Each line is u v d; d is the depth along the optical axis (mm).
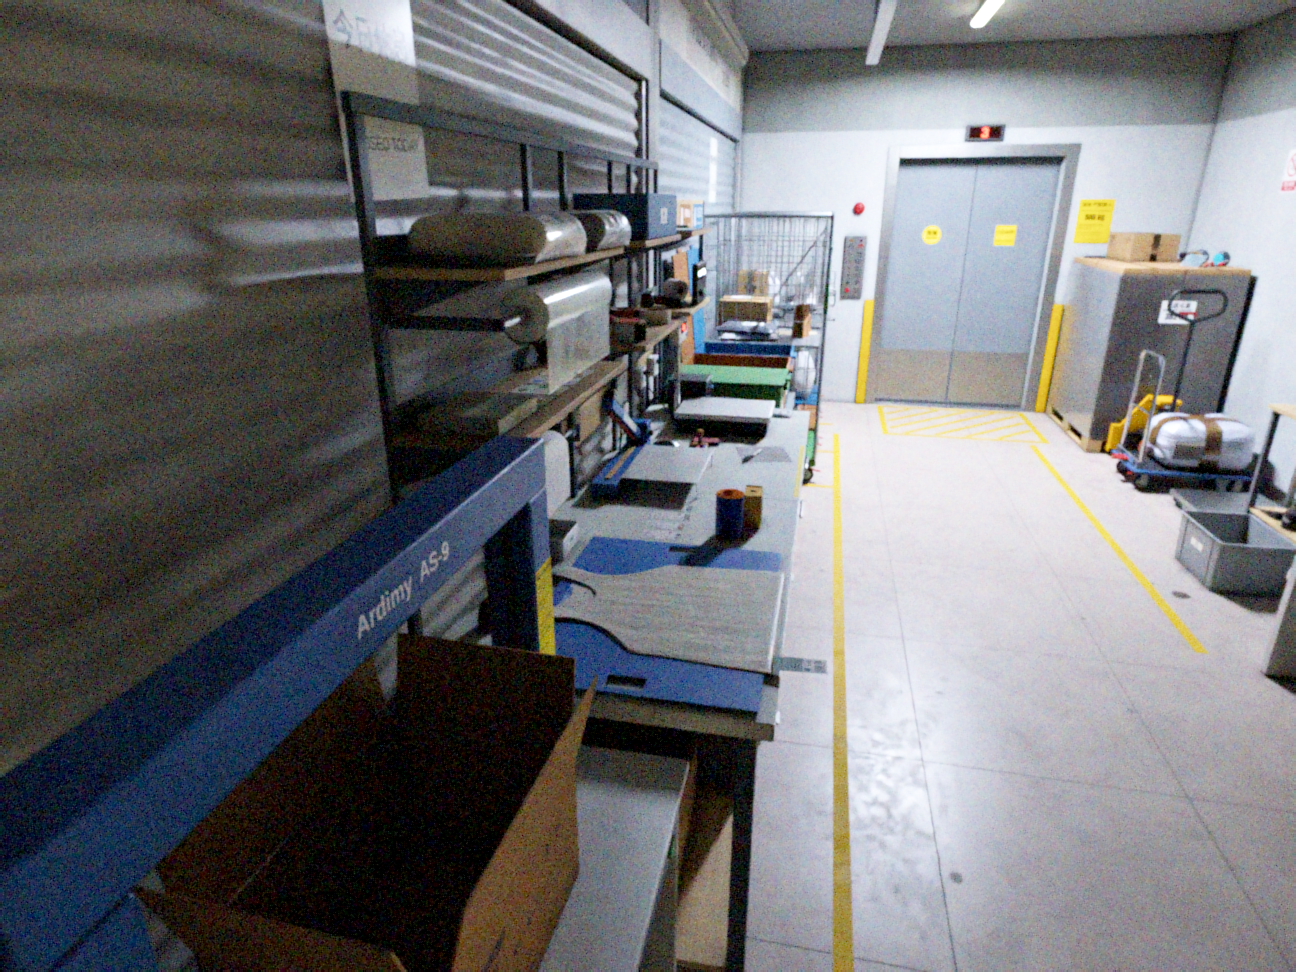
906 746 2686
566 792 1115
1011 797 2456
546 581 1361
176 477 1070
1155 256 5838
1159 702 2922
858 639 3345
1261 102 5363
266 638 699
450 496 1038
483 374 1789
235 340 1166
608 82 2944
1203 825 2345
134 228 987
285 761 993
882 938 1985
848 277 6913
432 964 1065
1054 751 2661
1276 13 5199
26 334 852
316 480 1378
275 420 1272
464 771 1201
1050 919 2037
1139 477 5064
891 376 7280
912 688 3007
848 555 4143
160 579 1068
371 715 1162
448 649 1169
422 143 1632
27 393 862
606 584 1952
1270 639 3062
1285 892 2117
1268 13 5198
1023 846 2269
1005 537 4364
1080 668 3136
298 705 707
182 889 841
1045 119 6222
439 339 1771
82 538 937
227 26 1096
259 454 1224
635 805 1351
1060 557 4118
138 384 996
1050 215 6556
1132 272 5379
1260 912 2057
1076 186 6331
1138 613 3555
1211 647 3283
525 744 1158
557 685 1132
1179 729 2772
